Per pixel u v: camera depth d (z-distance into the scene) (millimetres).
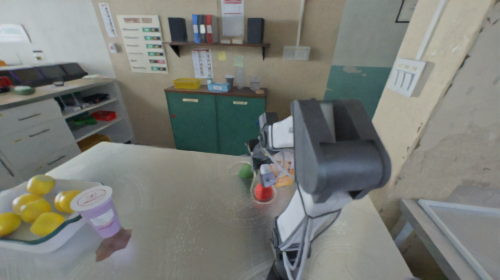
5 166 1371
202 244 522
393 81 745
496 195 793
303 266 262
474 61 515
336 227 576
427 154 666
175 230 558
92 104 2124
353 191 240
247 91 1872
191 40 1914
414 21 713
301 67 1873
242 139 2073
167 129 2515
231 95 1807
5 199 580
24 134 1492
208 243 524
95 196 489
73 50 2179
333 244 528
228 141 2116
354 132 229
